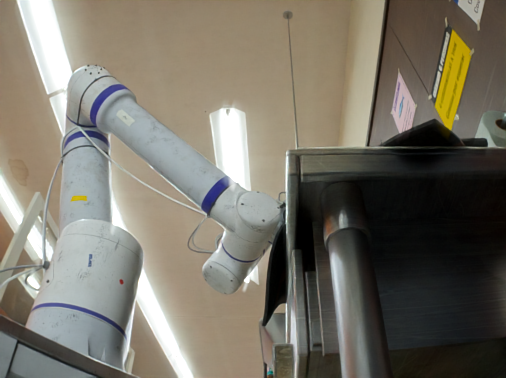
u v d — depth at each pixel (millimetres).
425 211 481
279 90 3321
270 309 531
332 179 404
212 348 6467
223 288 967
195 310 5613
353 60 2841
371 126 2341
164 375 7338
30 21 2676
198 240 4567
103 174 987
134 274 659
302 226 492
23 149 3613
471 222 484
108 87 982
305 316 408
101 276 594
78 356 387
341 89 3328
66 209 882
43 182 3913
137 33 2926
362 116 2603
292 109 3449
